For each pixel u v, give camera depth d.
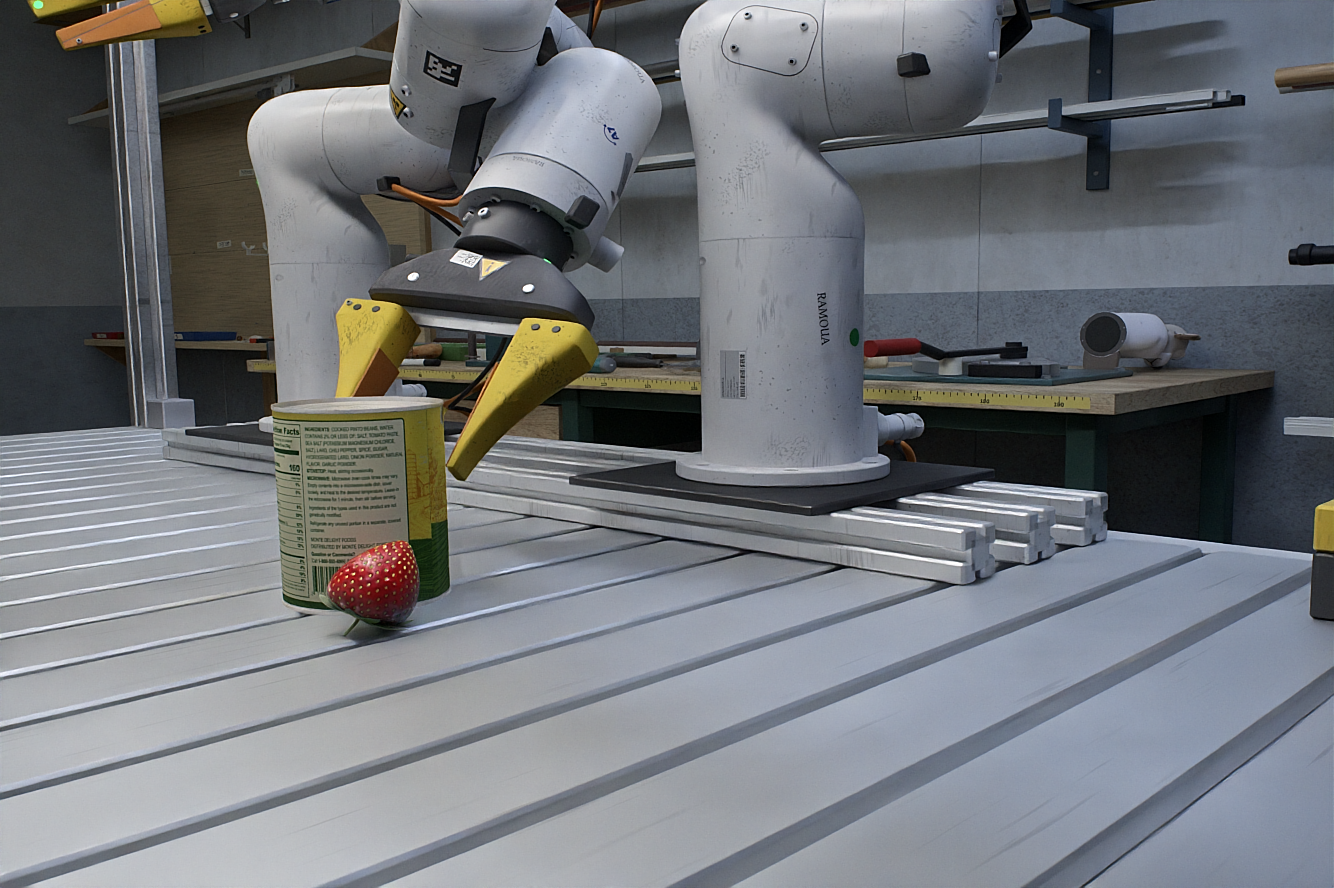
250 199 3.827
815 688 0.430
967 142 2.290
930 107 0.663
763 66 0.669
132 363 1.428
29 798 0.341
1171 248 2.069
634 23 2.790
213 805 0.336
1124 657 0.464
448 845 0.313
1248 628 0.503
